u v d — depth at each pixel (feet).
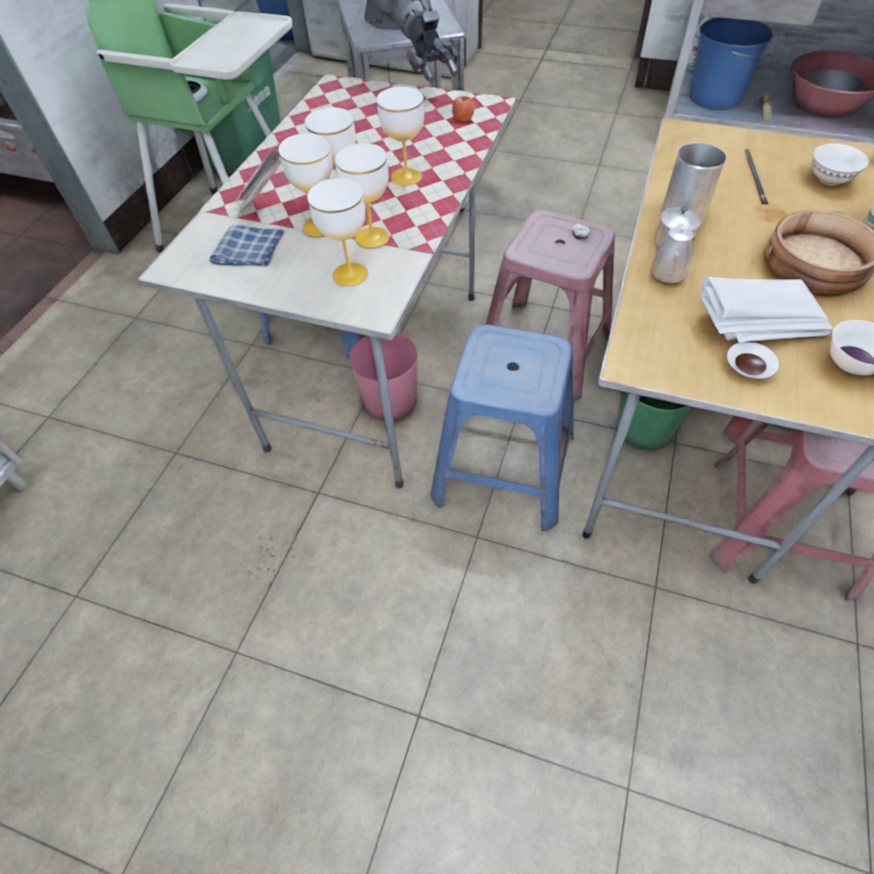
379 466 6.298
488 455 6.338
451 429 5.182
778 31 9.562
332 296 4.309
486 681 5.033
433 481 5.894
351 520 5.942
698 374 3.789
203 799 4.599
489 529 5.841
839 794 4.497
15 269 8.344
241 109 8.516
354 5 7.539
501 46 11.926
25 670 5.196
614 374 3.809
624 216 8.639
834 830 4.370
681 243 4.050
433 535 5.822
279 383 7.001
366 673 5.099
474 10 11.158
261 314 7.117
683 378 3.774
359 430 6.576
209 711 4.961
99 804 4.600
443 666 5.113
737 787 4.542
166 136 8.806
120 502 6.138
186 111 6.757
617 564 5.596
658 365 3.842
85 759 4.782
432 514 5.954
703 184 4.333
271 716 4.925
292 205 4.957
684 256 4.104
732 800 4.495
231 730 4.873
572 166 9.414
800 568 5.522
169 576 5.657
